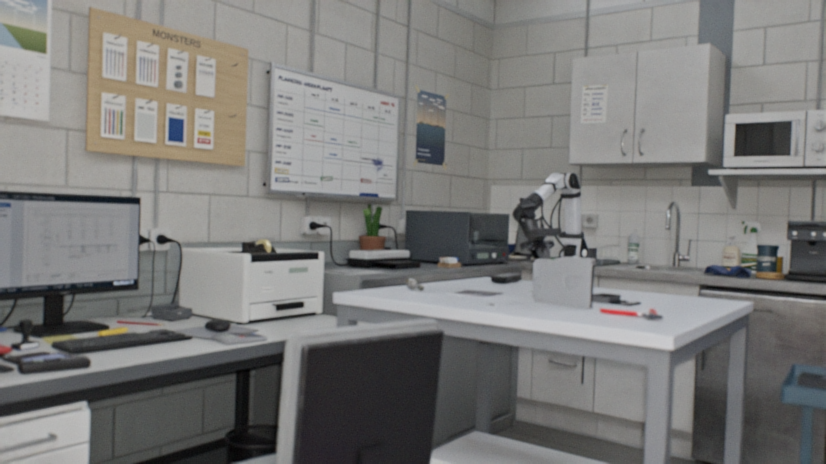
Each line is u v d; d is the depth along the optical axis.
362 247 3.542
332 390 1.485
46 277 2.169
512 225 4.565
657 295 2.511
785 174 3.276
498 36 4.641
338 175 3.462
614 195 4.155
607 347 1.712
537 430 3.797
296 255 2.634
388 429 1.605
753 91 3.709
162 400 2.755
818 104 3.512
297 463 1.451
